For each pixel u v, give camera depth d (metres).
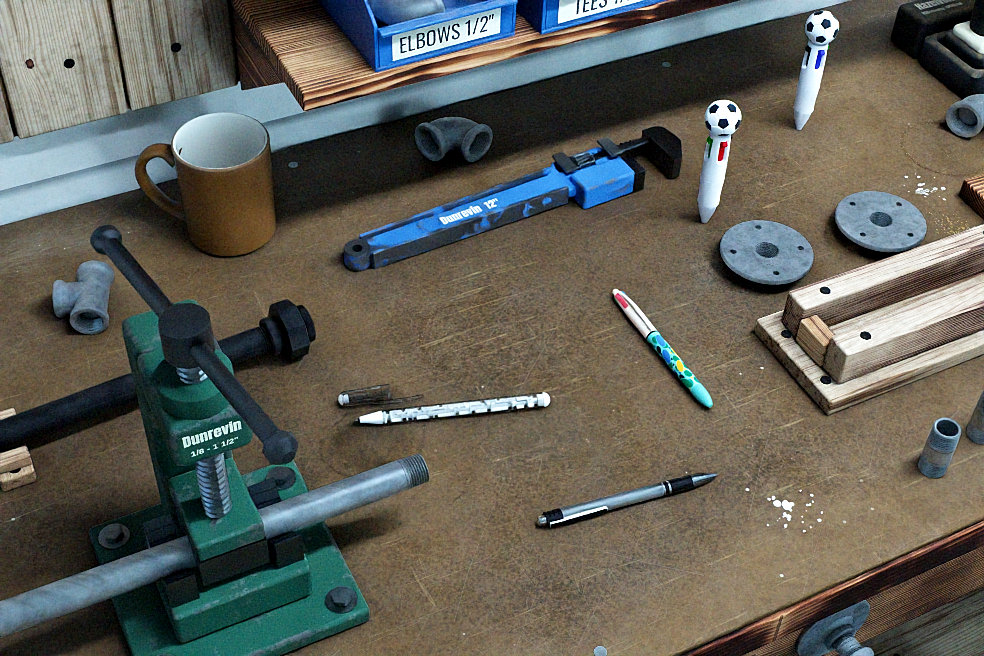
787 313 1.073
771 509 0.972
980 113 1.273
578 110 1.313
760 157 1.268
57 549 0.929
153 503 0.960
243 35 1.104
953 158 1.276
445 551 0.938
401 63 1.011
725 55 1.389
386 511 0.961
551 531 0.953
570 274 1.144
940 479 0.996
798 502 0.977
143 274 0.764
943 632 1.680
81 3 1.053
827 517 0.968
